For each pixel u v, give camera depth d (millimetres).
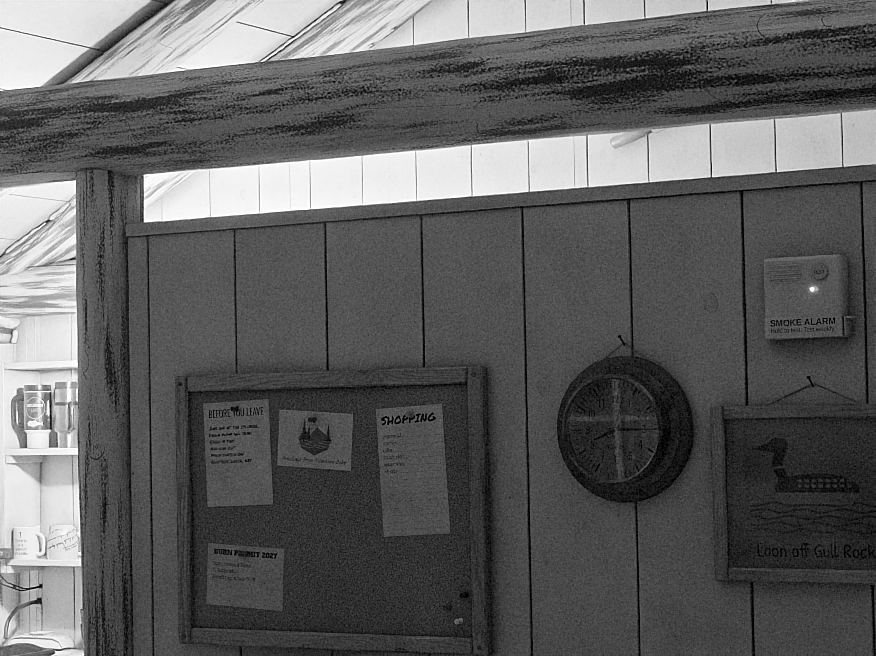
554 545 3222
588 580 3193
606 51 3144
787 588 3038
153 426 3602
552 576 3223
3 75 5600
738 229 3089
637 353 3163
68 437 6454
